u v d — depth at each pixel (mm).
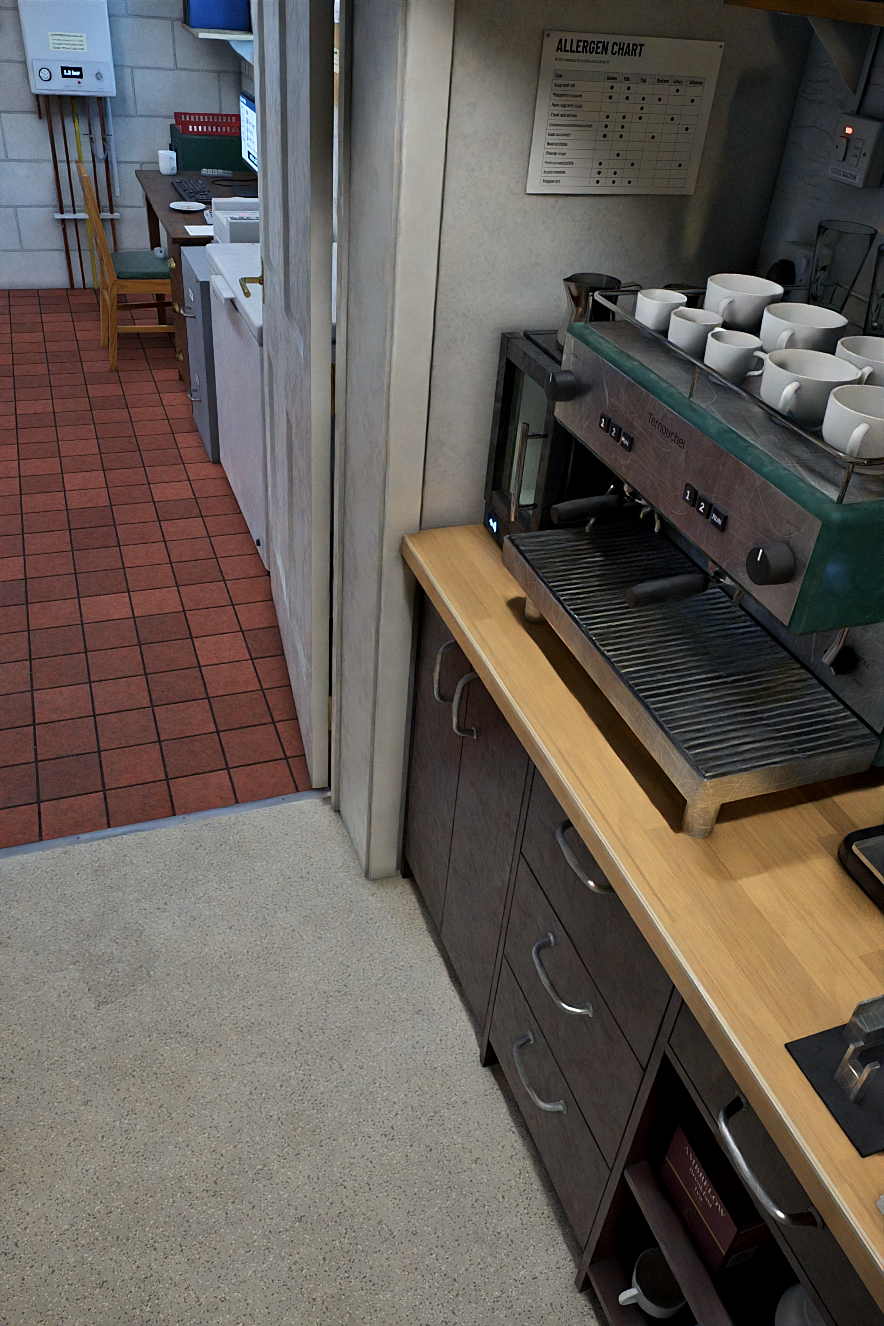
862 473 1005
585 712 1398
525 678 1452
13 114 5115
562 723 1374
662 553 1509
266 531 3189
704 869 1172
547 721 1375
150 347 4997
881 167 1423
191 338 4007
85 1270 1591
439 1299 1596
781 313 1266
